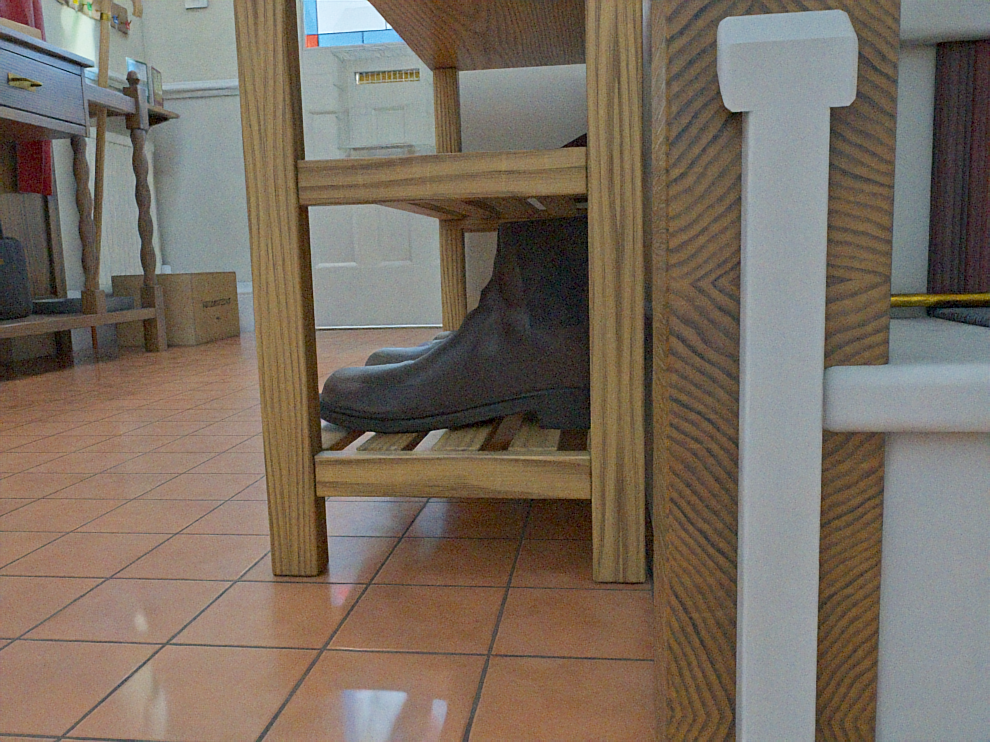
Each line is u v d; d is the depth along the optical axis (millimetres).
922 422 330
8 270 2039
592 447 625
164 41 3109
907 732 369
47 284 2501
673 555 357
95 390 1749
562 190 606
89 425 1355
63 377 1980
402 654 533
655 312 407
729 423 346
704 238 337
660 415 381
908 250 553
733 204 334
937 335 438
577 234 703
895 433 352
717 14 325
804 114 312
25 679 515
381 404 732
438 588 638
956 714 365
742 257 332
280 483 660
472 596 621
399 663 521
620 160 593
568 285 709
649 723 446
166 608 616
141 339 2703
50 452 1161
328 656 533
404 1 1001
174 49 3108
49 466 1077
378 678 503
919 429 332
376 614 595
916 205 548
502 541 740
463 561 694
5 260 2033
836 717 357
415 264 3105
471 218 1374
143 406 1527
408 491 653
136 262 2923
